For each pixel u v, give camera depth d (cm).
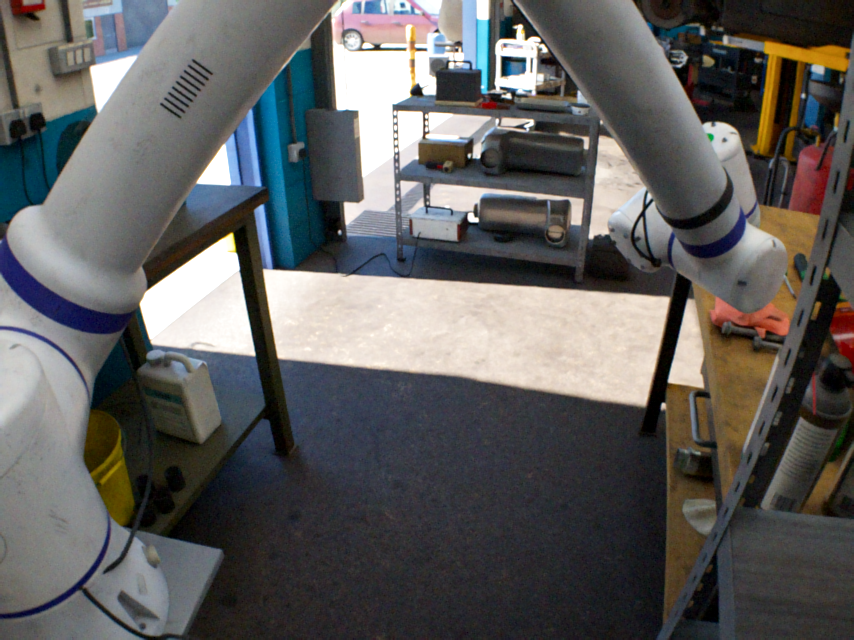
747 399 79.1
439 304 277.3
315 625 135.3
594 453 189.0
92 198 45.6
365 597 143.2
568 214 292.9
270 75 49.0
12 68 131.4
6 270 45.1
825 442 51.3
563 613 137.5
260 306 161.3
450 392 219.2
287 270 311.1
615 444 192.3
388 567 151.7
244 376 228.2
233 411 178.5
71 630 39.9
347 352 242.9
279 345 247.7
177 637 46.8
